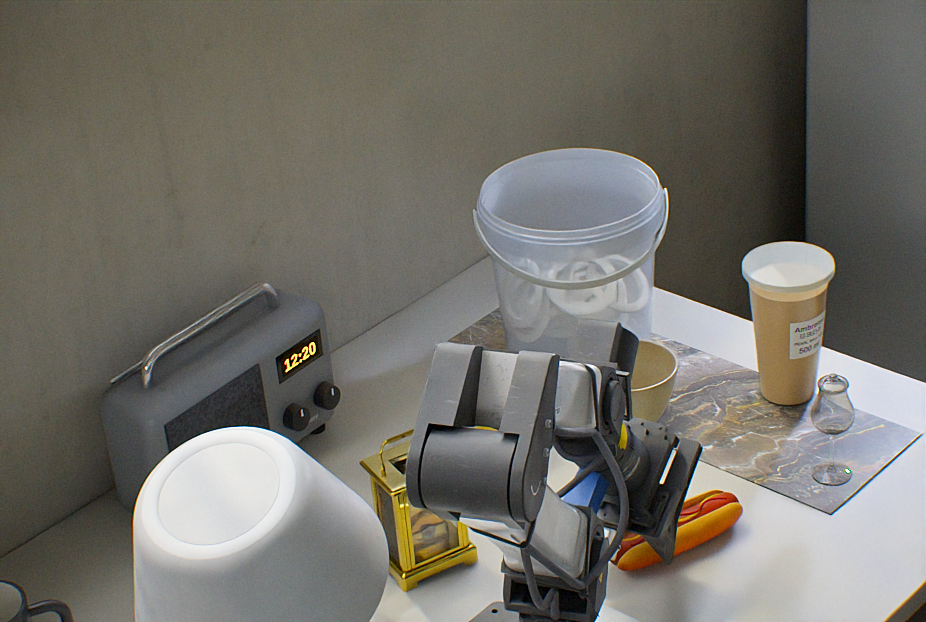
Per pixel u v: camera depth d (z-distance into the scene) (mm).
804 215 2962
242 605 1373
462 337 2241
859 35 2621
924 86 2585
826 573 1829
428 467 1415
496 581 1860
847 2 2611
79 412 1986
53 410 1960
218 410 1940
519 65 2350
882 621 1764
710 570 1847
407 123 2230
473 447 1412
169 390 1907
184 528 1386
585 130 2486
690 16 2586
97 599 1888
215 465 1419
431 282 2345
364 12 2125
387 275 2281
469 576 1870
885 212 2719
